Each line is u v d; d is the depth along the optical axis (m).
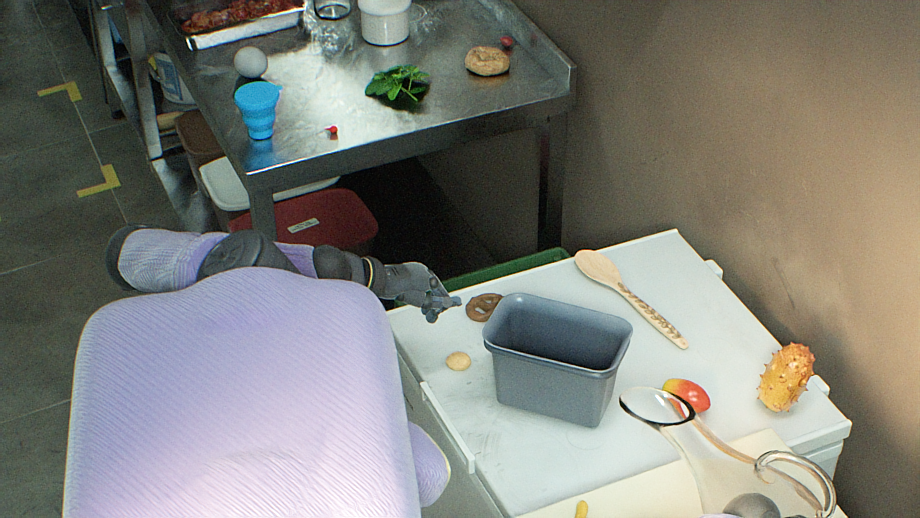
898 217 2.031
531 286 2.401
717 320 2.362
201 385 1.396
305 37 2.935
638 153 2.707
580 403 2.135
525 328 2.192
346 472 1.331
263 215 2.678
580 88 2.840
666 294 2.402
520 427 2.170
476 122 2.752
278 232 3.296
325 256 1.985
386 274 2.057
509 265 3.004
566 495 2.079
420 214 3.625
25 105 4.319
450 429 2.163
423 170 3.761
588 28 2.718
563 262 2.448
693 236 2.619
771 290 2.429
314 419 1.373
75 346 3.536
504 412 2.191
